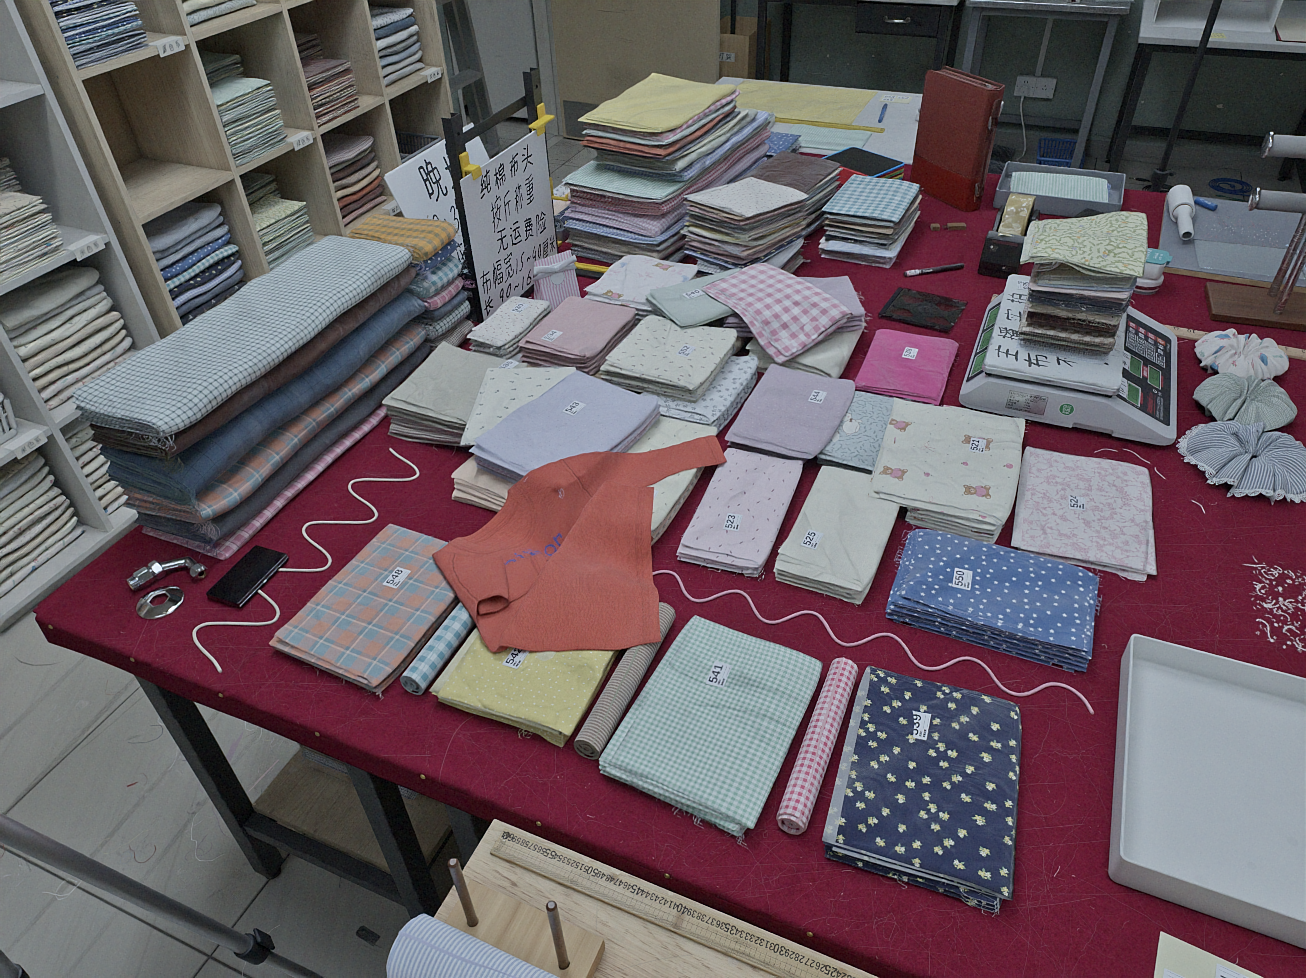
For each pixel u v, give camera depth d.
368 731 1.091
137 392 1.230
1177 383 1.585
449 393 1.519
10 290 2.236
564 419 1.420
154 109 2.528
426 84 3.346
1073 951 0.871
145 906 1.021
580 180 1.948
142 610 1.249
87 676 2.156
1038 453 1.429
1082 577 1.188
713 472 1.444
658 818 0.991
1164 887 0.892
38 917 1.716
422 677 1.117
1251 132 4.075
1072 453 1.448
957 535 1.263
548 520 1.305
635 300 1.717
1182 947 0.868
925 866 0.912
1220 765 1.012
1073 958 0.866
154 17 2.336
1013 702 1.090
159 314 2.497
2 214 2.025
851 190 2.041
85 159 2.240
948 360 1.638
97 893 1.747
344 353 1.466
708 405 1.513
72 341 2.289
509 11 4.674
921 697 1.068
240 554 1.337
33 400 2.185
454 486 1.405
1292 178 4.105
